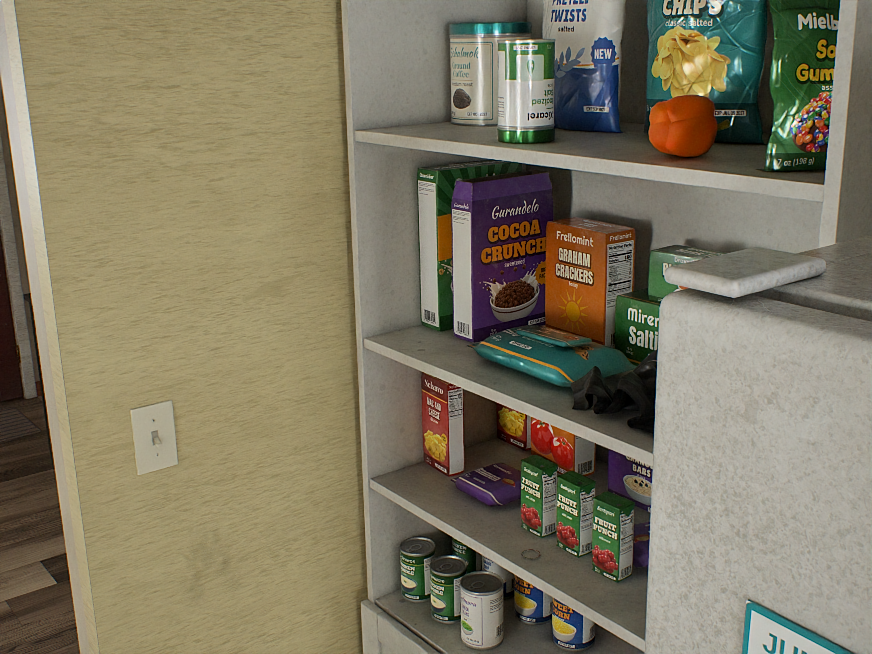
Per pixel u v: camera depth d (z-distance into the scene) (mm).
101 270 1544
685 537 699
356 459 1918
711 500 674
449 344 1730
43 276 1527
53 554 3790
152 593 1716
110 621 1679
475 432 1990
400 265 1793
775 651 650
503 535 1636
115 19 1478
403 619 1855
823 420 594
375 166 1717
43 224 1479
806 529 618
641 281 1743
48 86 1441
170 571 1728
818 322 602
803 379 600
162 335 1627
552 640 1779
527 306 1792
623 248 1635
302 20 1658
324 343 1818
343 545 1943
